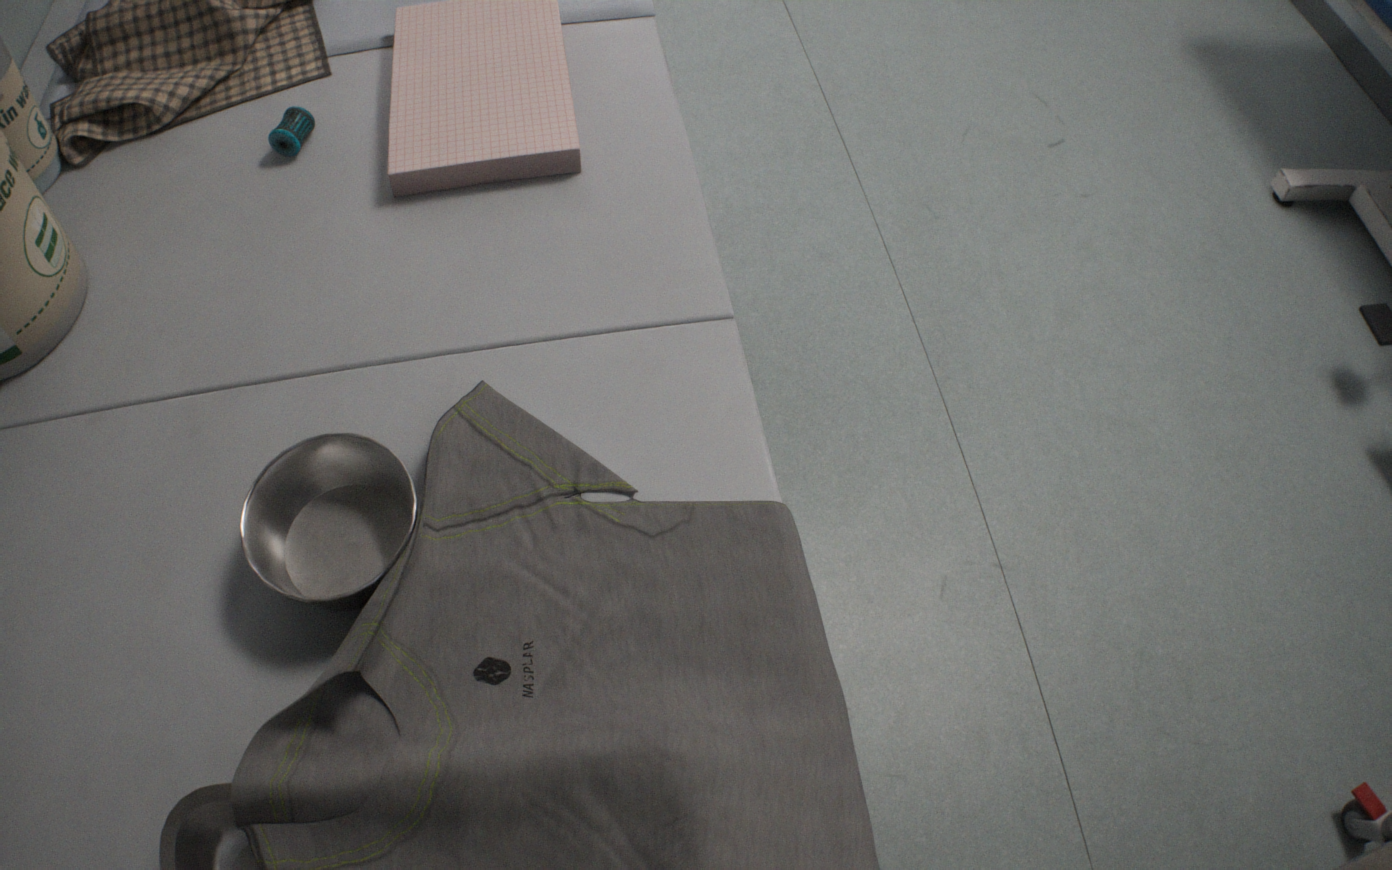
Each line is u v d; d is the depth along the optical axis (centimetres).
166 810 34.5
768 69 195.5
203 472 42.4
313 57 57.6
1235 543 146.1
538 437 44.3
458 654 38.9
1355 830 118.5
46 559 39.4
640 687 38.4
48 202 50.7
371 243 49.9
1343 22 220.3
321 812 33.3
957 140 188.4
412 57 55.0
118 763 35.2
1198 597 140.9
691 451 44.7
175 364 45.3
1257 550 145.7
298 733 35.3
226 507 41.6
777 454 148.8
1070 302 168.7
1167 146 194.8
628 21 60.9
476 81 54.0
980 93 197.2
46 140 49.6
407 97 53.1
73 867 32.7
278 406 44.5
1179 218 183.2
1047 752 127.7
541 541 41.7
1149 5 225.6
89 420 43.3
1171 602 140.2
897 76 197.7
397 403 45.0
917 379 157.6
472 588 40.4
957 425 153.6
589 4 61.5
